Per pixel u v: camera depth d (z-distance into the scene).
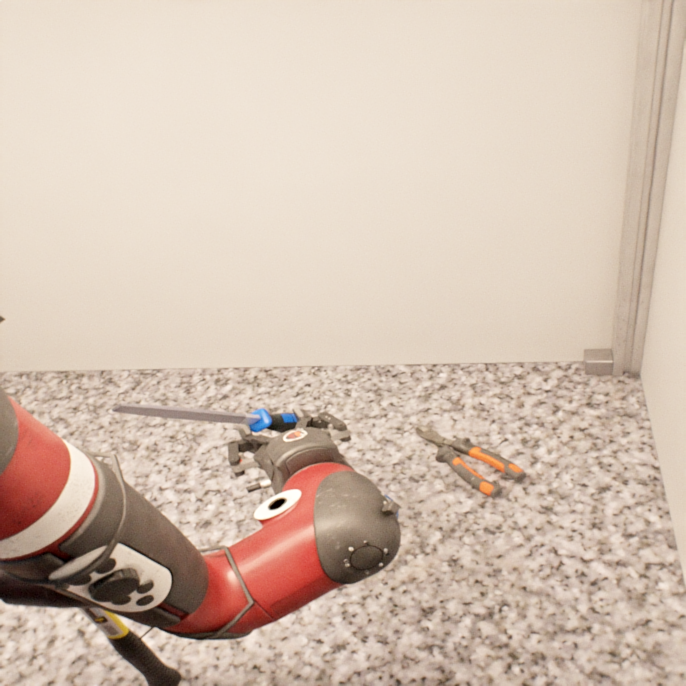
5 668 0.997
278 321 1.311
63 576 0.490
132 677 0.962
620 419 1.182
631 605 0.943
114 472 0.525
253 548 0.681
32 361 1.472
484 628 0.947
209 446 1.263
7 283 1.320
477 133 1.006
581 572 0.988
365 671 0.925
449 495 1.115
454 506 1.098
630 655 0.895
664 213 1.002
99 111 1.048
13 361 1.479
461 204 1.091
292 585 0.665
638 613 0.934
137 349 1.409
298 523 0.682
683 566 0.961
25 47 0.991
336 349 1.346
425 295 1.227
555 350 1.284
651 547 1.002
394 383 1.319
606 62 0.917
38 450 0.437
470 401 1.259
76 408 1.388
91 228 1.206
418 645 0.942
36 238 1.235
